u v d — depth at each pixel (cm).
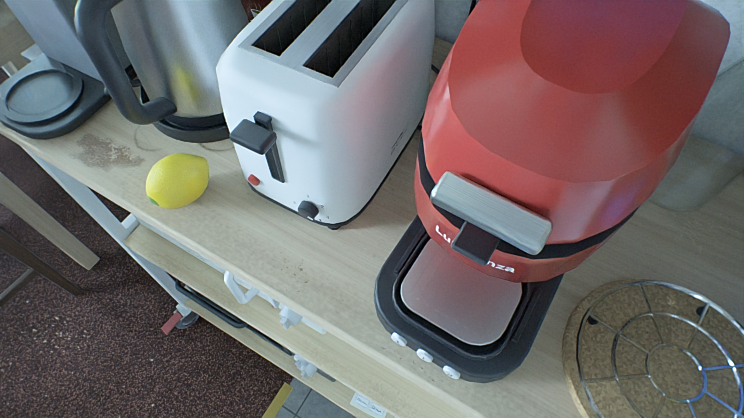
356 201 50.0
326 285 49.6
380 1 48.6
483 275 45.0
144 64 51.1
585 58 25.1
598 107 23.5
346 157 42.9
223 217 53.8
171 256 90.5
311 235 52.7
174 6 45.9
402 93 47.6
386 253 51.6
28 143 59.2
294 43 41.8
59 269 142.6
